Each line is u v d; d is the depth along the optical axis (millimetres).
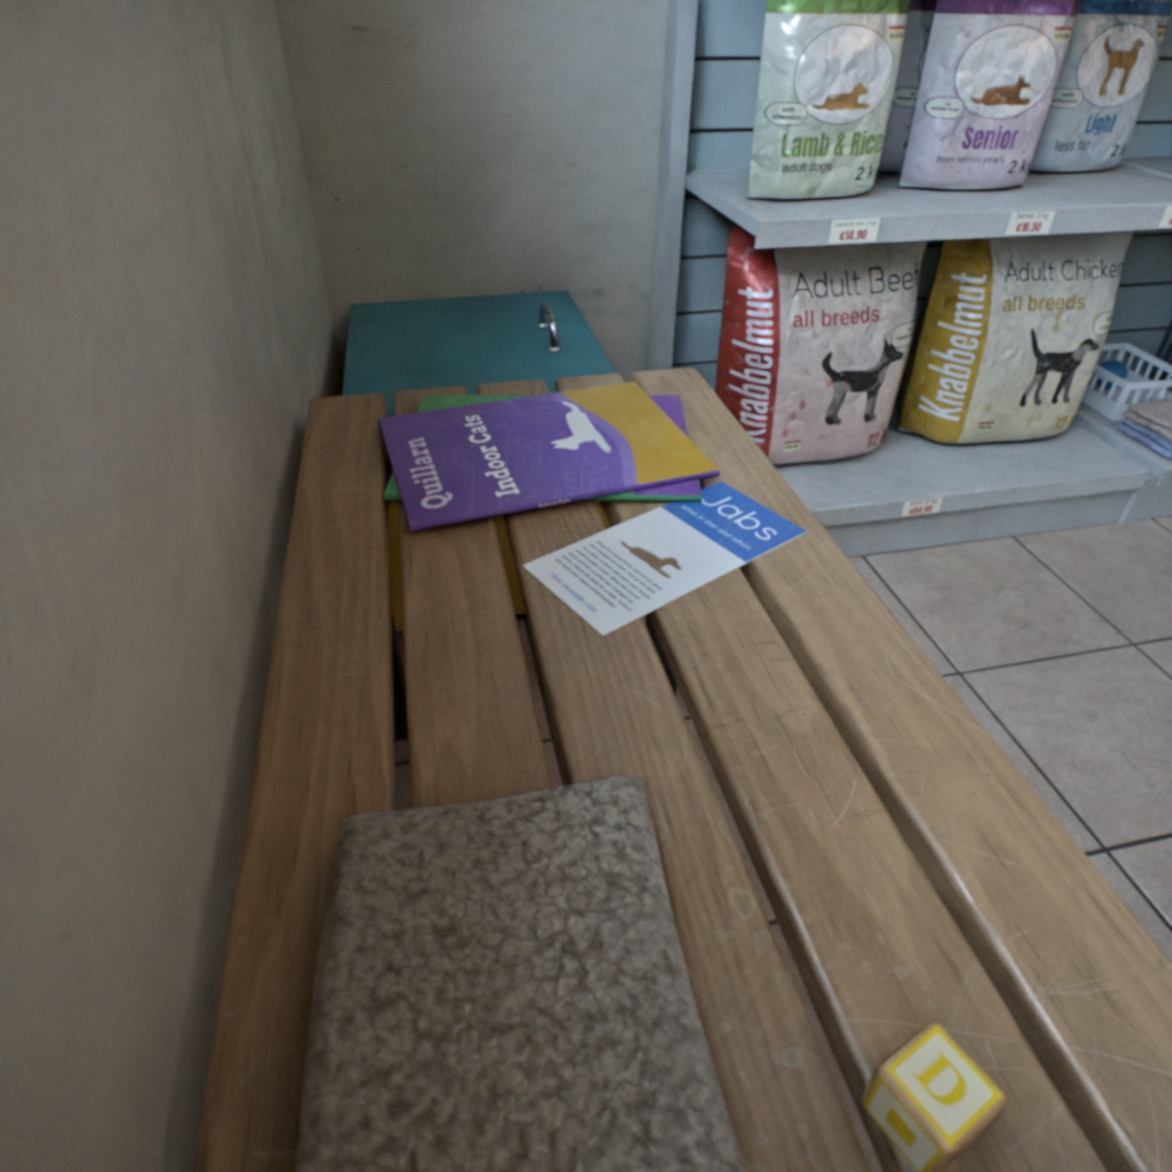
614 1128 277
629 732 470
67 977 264
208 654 458
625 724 475
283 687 496
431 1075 289
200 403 504
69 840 277
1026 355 1332
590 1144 273
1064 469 1392
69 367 324
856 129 1062
